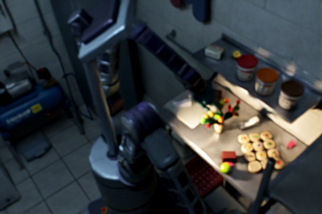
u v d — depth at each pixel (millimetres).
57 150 3098
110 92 1639
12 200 2689
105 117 1484
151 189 1839
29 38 2717
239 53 1897
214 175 2783
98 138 1806
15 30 2605
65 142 3158
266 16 1698
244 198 2634
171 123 2095
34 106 2724
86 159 3002
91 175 2881
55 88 2795
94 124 3293
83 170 2922
